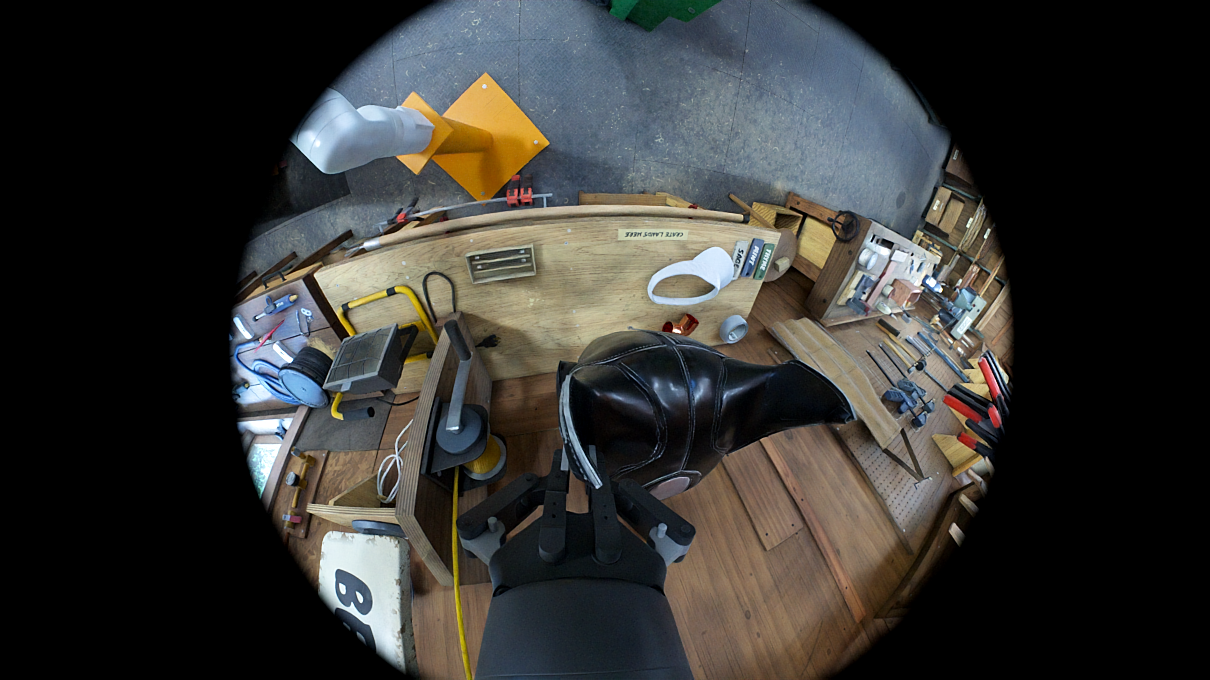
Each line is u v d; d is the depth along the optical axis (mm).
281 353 387
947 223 1765
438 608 296
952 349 1207
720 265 676
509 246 514
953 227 1689
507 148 934
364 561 51
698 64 821
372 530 285
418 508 252
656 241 615
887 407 748
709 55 786
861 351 1028
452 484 354
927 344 1193
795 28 629
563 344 767
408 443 311
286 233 645
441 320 564
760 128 1119
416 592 306
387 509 295
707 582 405
